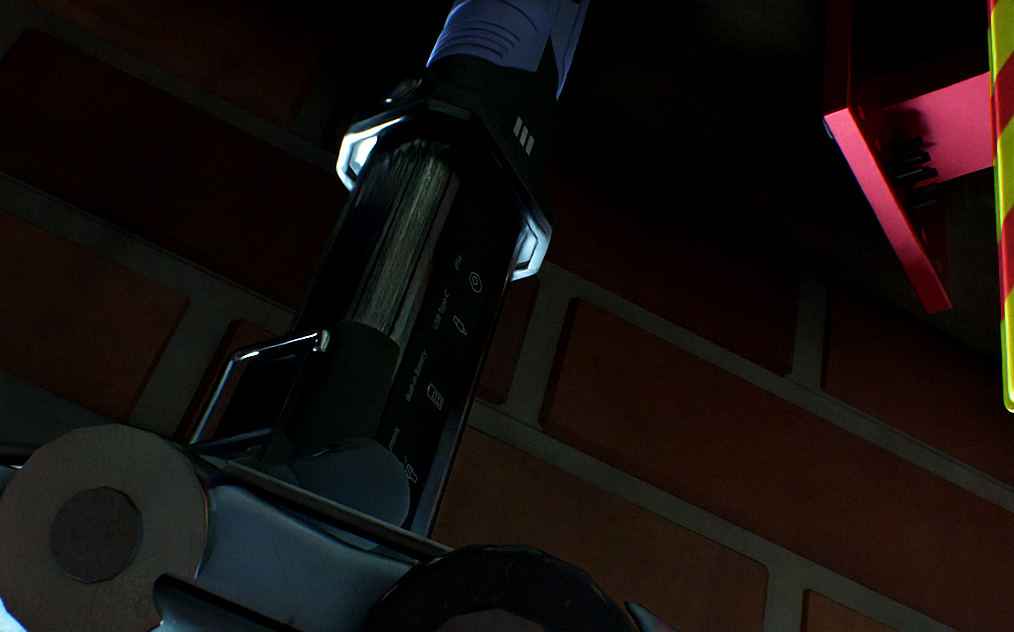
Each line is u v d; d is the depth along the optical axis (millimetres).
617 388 544
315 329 311
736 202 603
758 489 544
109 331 462
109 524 111
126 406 449
